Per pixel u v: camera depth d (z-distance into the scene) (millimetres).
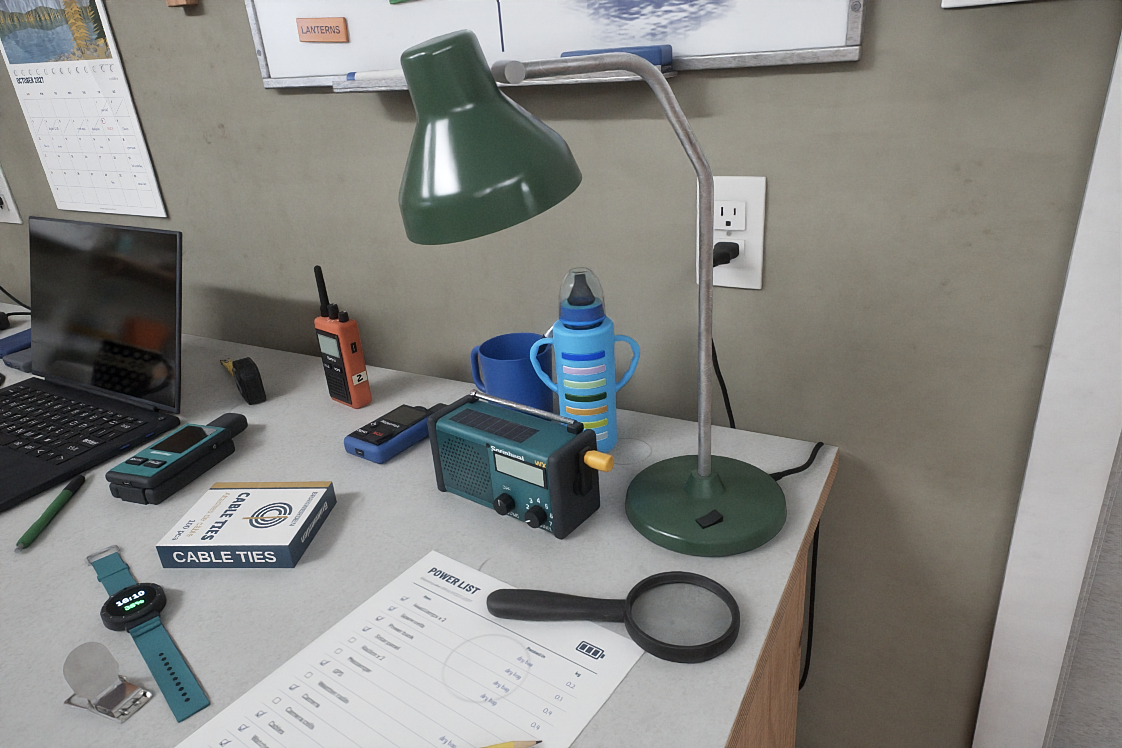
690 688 510
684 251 816
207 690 540
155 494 761
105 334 978
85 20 1106
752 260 779
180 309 904
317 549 680
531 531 681
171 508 761
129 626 594
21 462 845
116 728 517
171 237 895
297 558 663
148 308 929
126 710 529
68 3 1108
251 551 654
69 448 864
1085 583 757
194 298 1258
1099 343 656
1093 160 611
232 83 1029
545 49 788
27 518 764
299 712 514
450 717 501
